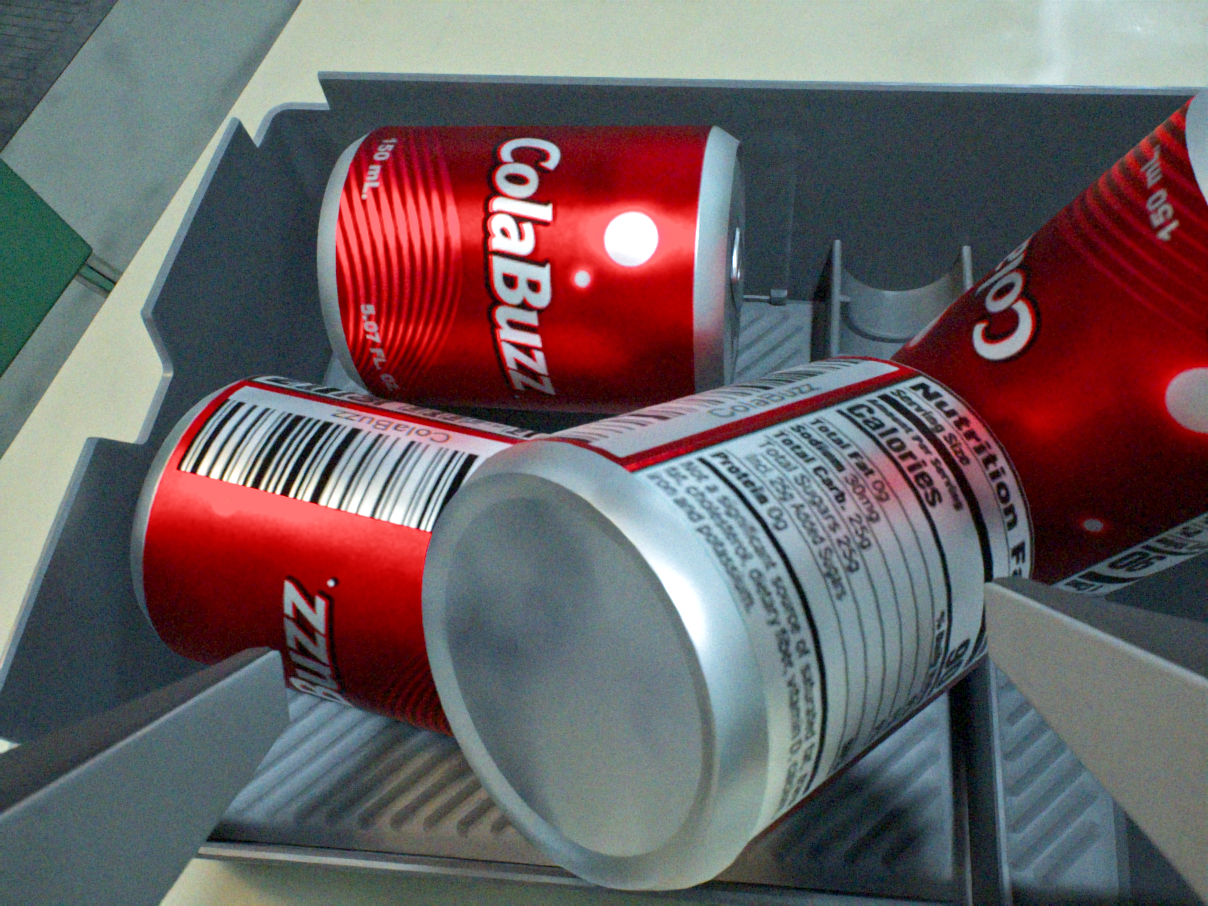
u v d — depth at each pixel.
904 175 0.246
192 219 0.231
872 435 0.158
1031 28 0.337
